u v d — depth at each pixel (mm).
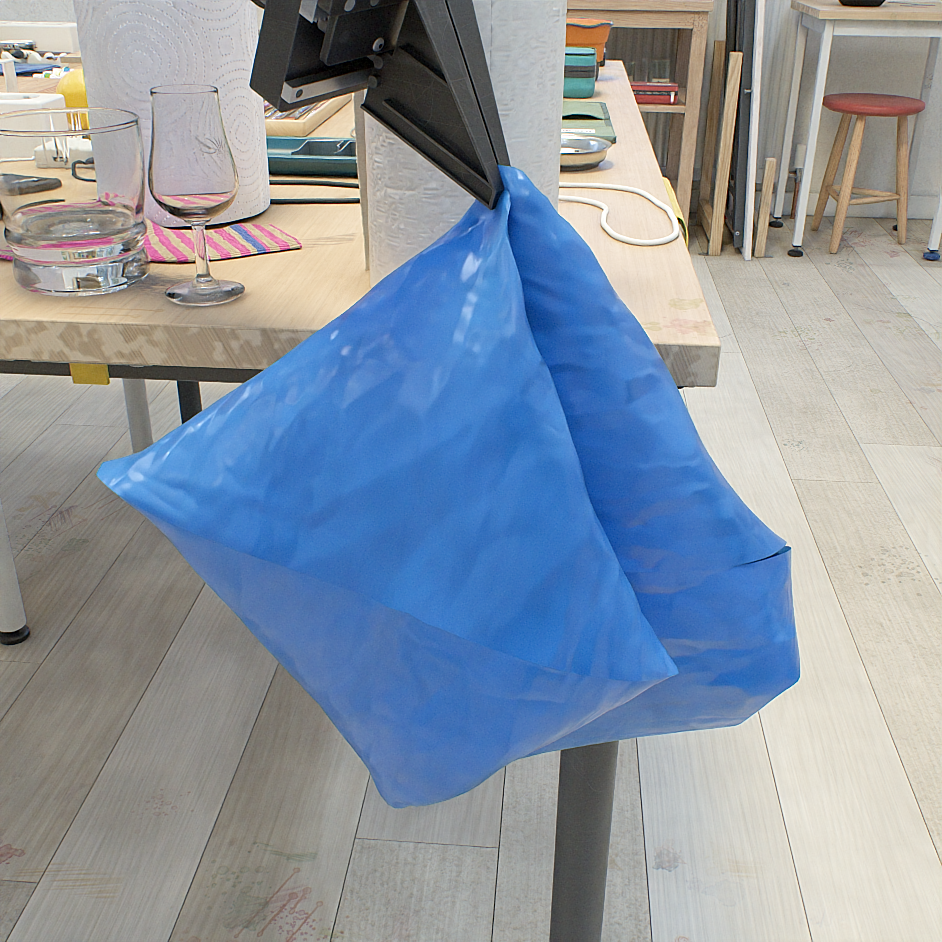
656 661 511
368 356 476
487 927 1133
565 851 783
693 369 573
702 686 565
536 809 1284
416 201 583
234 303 617
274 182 890
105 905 1153
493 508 468
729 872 1202
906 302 3027
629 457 503
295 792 1305
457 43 447
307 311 606
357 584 490
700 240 3595
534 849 1229
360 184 653
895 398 2412
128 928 1127
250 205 778
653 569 528
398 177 583
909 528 1892
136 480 506
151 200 746
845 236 3661
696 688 565
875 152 3810
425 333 470
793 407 2361
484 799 1298
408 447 474
